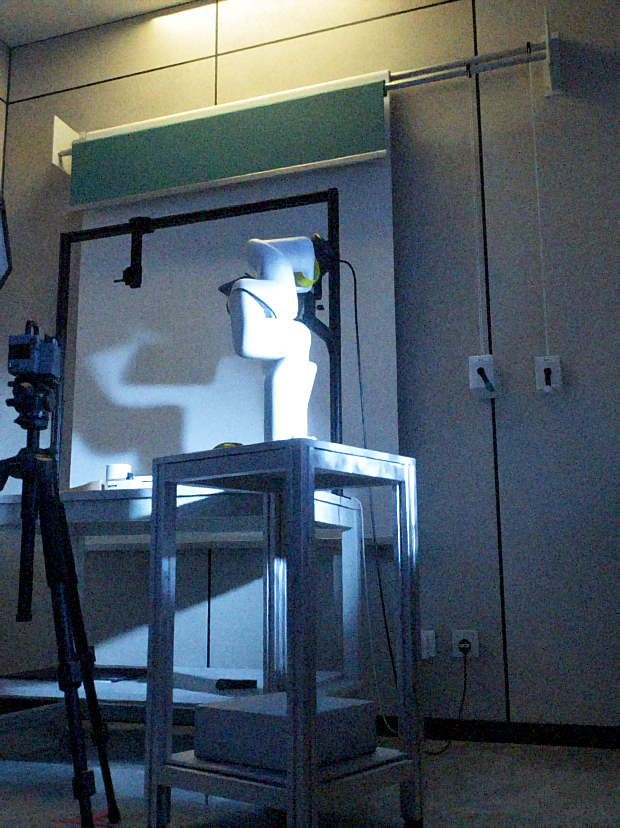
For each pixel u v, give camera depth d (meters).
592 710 2.647
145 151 3.383
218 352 3.217
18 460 1.613
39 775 2.298
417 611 1.858
